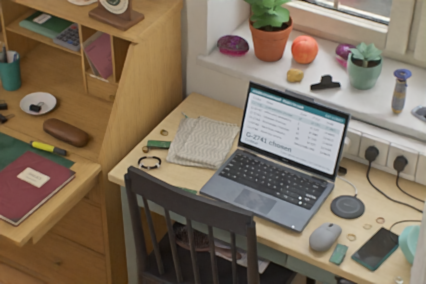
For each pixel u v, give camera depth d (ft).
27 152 9.059
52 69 10.255
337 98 9.068
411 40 9.350
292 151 8.790
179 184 8.769
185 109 9.671
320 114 8.548
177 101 9.988
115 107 8.937
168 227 8.481
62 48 9.728
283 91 8.676
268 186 8.660
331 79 9.113
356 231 8.292
